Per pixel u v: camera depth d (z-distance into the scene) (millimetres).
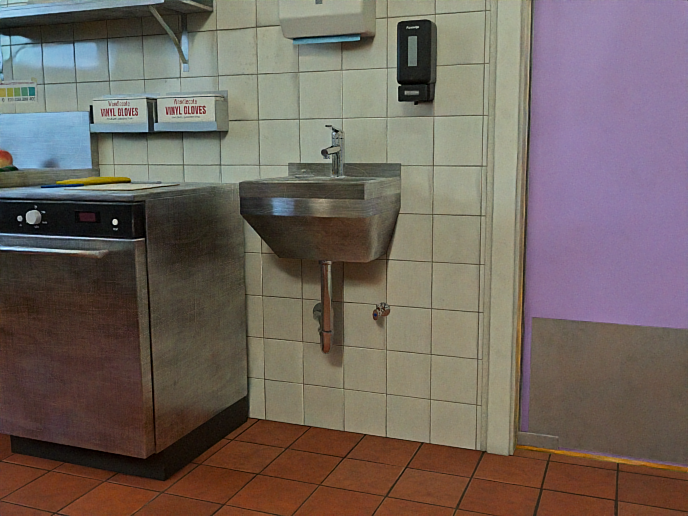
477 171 2285
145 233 2066
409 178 2367
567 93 2204
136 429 2108
